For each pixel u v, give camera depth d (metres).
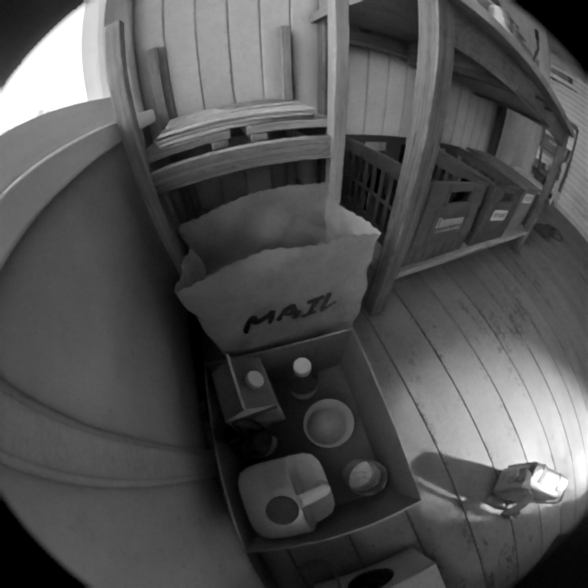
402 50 0.384
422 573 0.130
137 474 0.155
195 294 0.263
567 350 0.505
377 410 0.380
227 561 0.182
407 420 0.487
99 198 0.244
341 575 0.224
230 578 0.143
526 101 0.211
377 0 0.133
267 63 0.412
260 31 0.319
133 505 0.124
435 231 0.528
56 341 0.128
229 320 0.327
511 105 0.364
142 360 0.305
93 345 0.192
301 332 0.442
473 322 0.655
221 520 0.275
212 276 0.261
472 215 0.536
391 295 0.739
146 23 0.157
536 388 0.456
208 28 0.261
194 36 0.269
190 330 0.620
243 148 0.323
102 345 0.211
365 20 0.255
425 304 0.712
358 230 0.361
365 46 0.376
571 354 0.486
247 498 0.251
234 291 0.289
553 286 0.748
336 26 0.176
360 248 0.334
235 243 0.434
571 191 1.283
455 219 0.520
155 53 0.248
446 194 0.434
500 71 0.157
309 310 0.393
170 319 0.487
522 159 0.952
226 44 0.326
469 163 0.739
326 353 0.499
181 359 0.480
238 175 0.675
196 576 0.099
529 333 0.597
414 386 0.543
